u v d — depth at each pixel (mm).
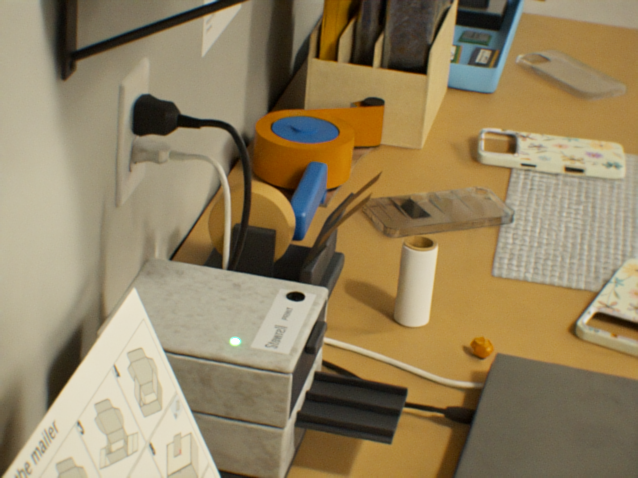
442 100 2121
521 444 1381
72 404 1085
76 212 1370
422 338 1585
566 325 1630
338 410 1368
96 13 1335
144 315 1210
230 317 1352
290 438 1346
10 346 1265
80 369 1105
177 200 1691
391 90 1954
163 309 1355
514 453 1368
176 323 1337
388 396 1393
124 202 1504
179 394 1231
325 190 1828
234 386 1309
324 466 1386
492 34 2346
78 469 1071
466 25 2362
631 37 2389
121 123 1442
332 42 1962
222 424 1326
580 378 1482
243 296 1384
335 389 1396
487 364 1552
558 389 1462
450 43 2100
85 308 1440
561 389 1463
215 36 1730
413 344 1574
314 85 1972
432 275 1585
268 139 1834
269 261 1610
